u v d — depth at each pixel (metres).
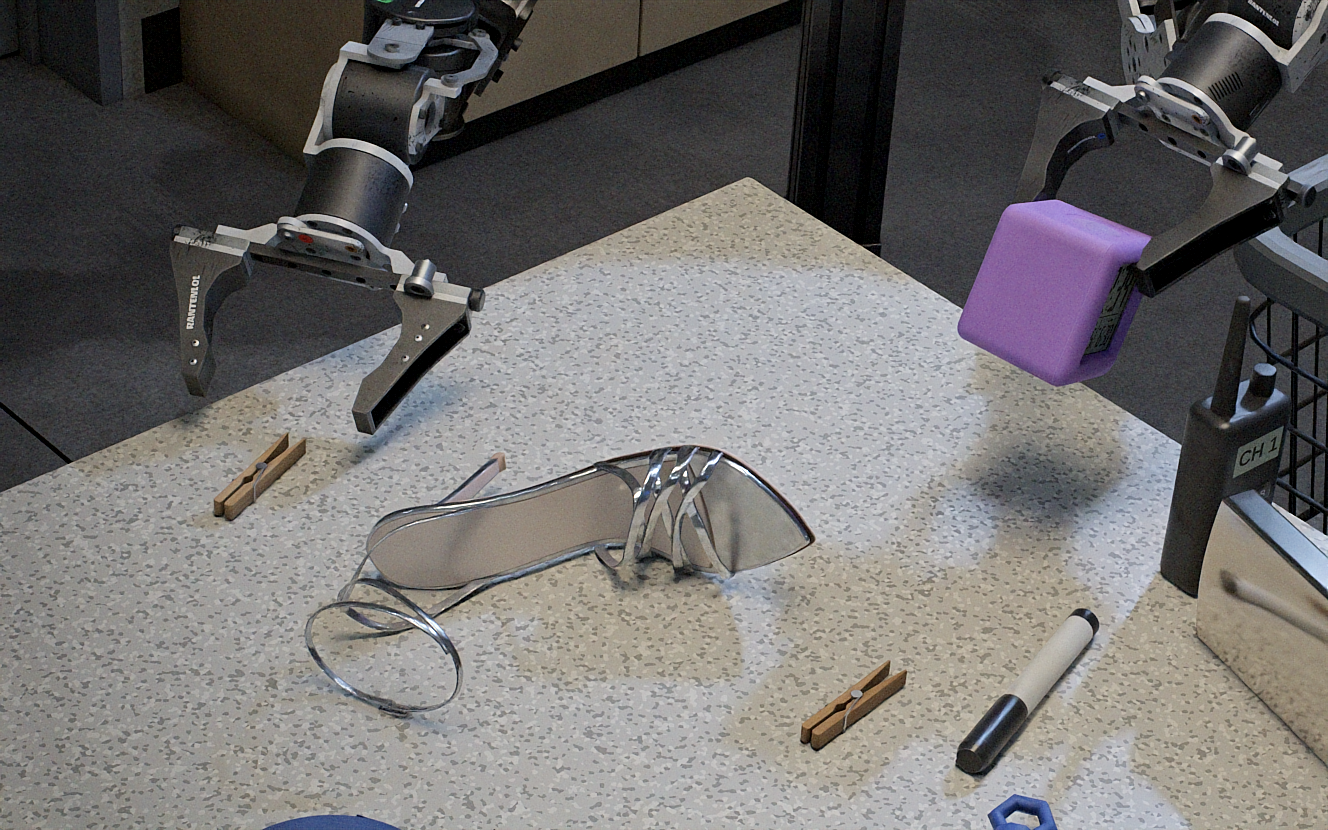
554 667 1.599
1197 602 1.657
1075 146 1.719
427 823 1.497
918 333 1.884
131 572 1.625
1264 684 1.624
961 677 1.627
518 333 1.839
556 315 1.858
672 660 1.614
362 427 1.706
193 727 1.534
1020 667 1.639
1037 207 1.650
